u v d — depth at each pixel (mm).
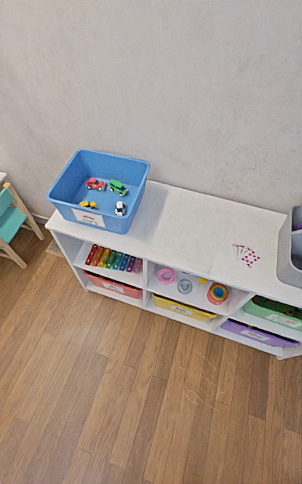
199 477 1048
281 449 1098
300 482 1040
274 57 582
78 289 1502
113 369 1268
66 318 1407
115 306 1446
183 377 1249
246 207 949
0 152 1256
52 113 940
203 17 567
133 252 840
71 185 929
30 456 1083
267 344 1255
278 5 511
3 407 1180
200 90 696
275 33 548
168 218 919
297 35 538
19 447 1100
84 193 981
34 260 1609
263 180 867
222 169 887
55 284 1519
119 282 1387
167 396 1205
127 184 1003
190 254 836
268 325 1016
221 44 596
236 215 928
